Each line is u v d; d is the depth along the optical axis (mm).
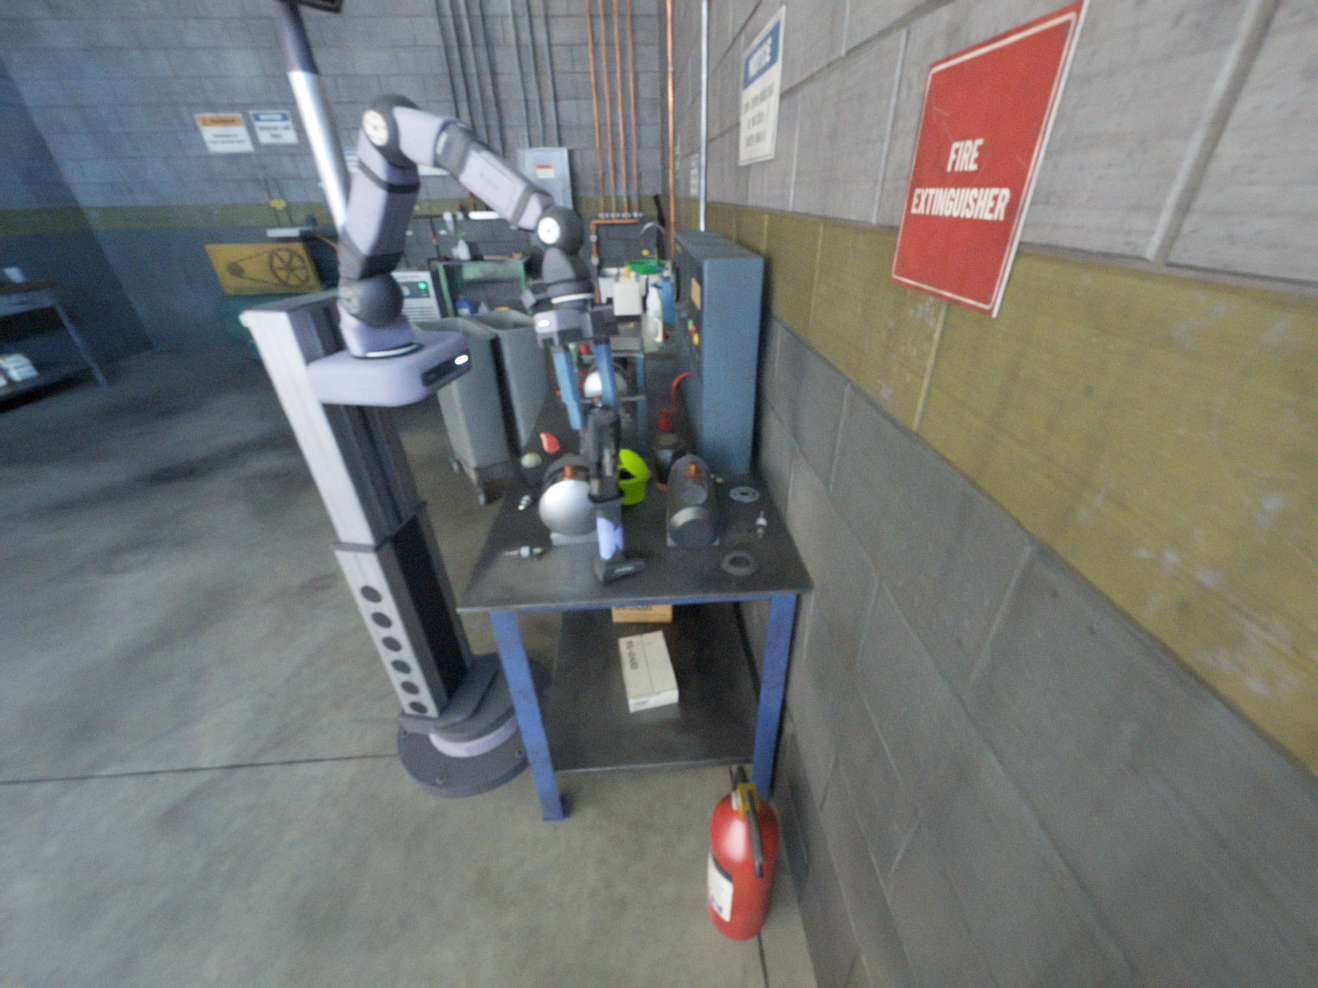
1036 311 389
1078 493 360
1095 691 353
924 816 591
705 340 1153
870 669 721
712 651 1589
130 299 5470
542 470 1318
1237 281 261
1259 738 261
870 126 641
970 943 513
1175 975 307
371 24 4496
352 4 4422
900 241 572
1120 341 323
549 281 748
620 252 5548
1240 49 254
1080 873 374
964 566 494
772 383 1187
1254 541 256
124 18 4378
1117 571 332
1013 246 403
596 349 829
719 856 992
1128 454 321
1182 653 294
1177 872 303
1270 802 255
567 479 1003
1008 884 452
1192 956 296
